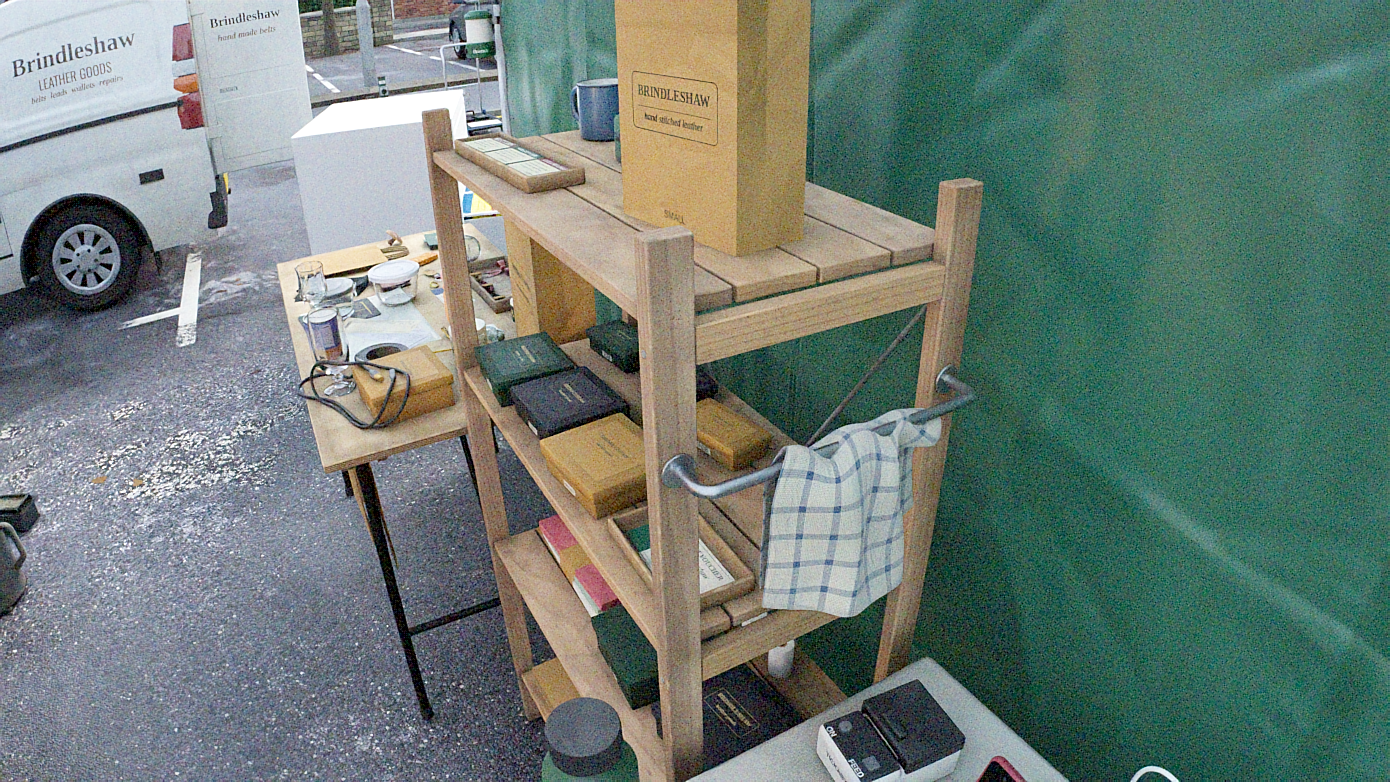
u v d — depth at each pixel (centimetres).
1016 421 92.8
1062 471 88.7
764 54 66.0
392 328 176.3
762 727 105.5
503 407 121.3
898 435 72.2
